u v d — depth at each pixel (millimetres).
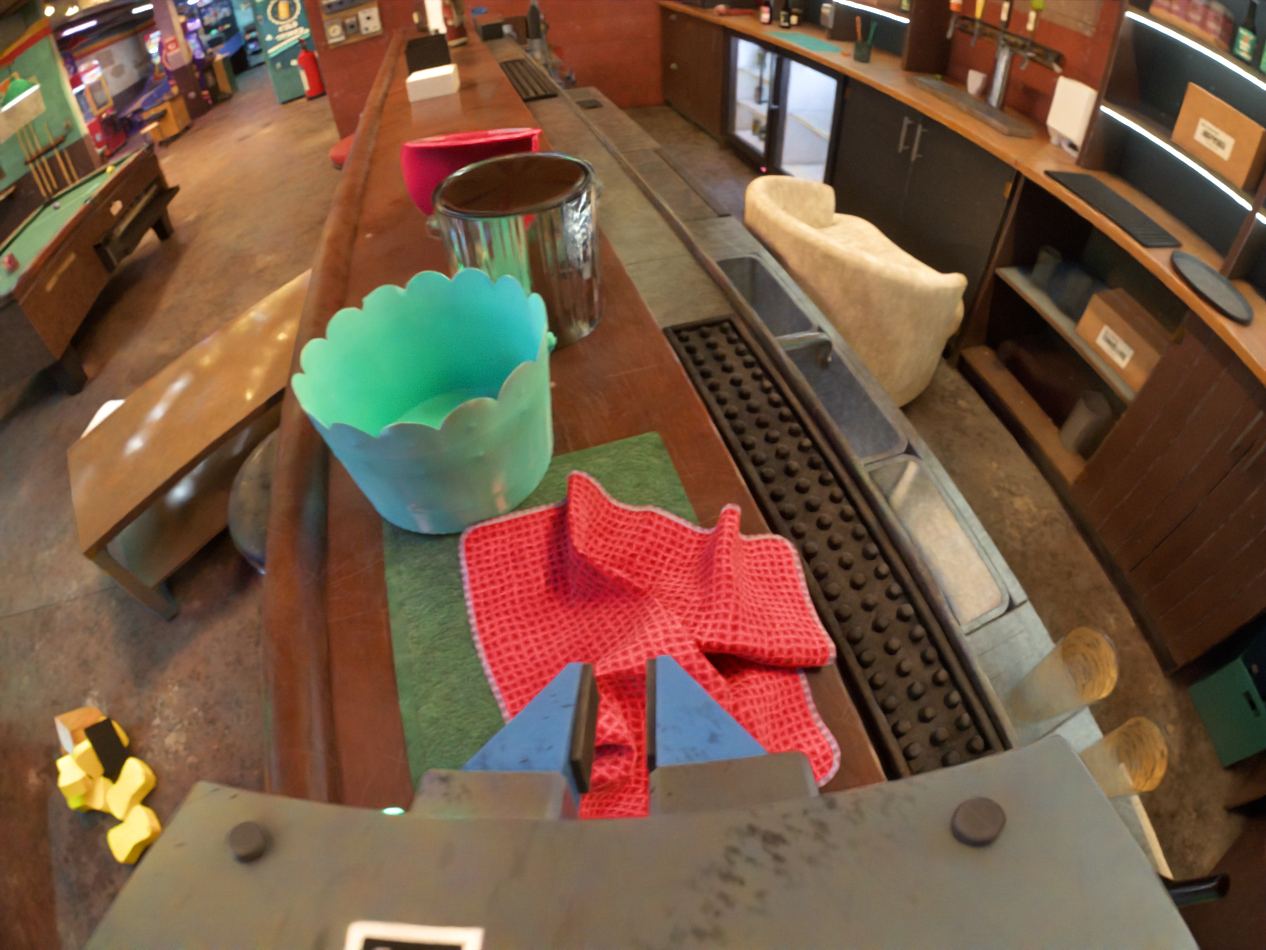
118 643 1454
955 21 1580
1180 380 1062
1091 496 1481
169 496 1641
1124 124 1272
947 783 52
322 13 2817
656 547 417
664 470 467
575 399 526
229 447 1767
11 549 1693
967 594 740
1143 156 1291
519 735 89
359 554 432
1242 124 750
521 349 482
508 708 350
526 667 366
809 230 1440
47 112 2973
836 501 465
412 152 635
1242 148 787
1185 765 1039
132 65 8216
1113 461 1365
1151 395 1174
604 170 905
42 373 2557
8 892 801
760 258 1149
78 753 1069
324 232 754
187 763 1231
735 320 607
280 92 5871
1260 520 858
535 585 405
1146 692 1212
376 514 456
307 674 352
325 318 607
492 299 462
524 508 450
